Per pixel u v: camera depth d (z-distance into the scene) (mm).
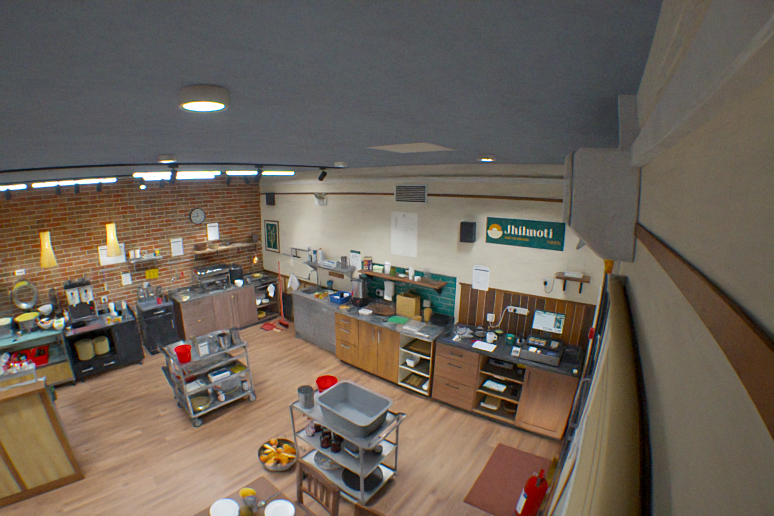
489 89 851
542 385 2855
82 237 3910
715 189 207
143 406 3270
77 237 3844
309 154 2739
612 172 762
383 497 2356
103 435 2615
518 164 3320
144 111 924
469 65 680
